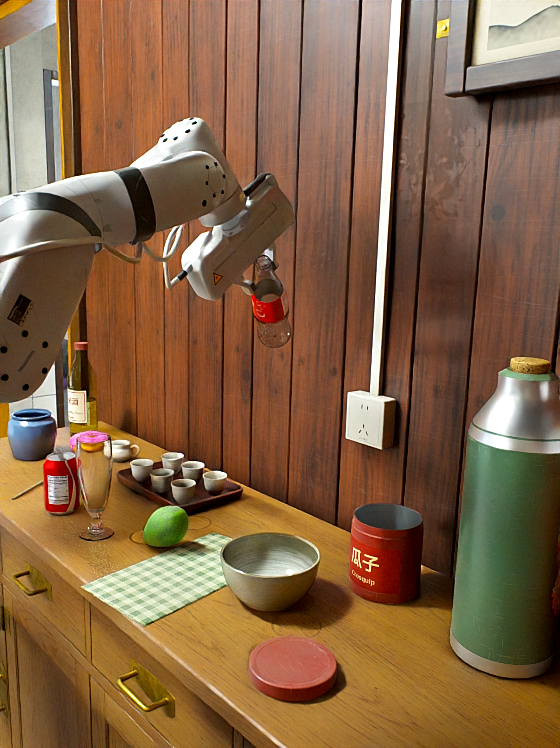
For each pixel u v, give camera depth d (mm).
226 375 1561
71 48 1887
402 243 1150
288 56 1298
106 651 1075
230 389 1556
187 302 1643
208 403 1626
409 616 997
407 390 1179
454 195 1066
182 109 1568
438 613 1007
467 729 769
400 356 1182
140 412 1874
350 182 1221
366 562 1027
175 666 887
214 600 1026
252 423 1511
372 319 1219
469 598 871
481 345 1060
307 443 1385
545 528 817
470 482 858
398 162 1138
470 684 847
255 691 823
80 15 1866
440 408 1132
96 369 2040
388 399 1190
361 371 1253
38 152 3121
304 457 1397
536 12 898
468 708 803
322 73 1240
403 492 1217
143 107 1688
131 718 1039
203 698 844
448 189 1072
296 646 887
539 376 815
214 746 867
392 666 879
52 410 3378
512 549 825
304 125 1288
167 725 954
